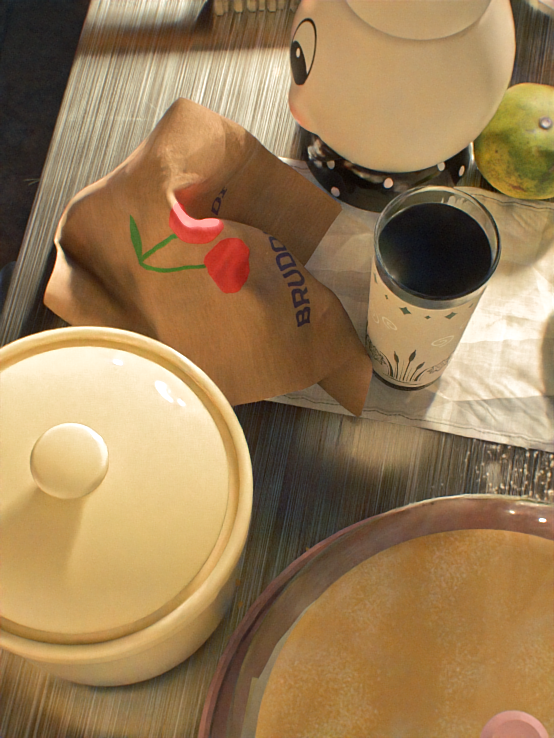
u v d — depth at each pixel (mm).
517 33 1010
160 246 857
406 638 763
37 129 1960
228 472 693
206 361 883
